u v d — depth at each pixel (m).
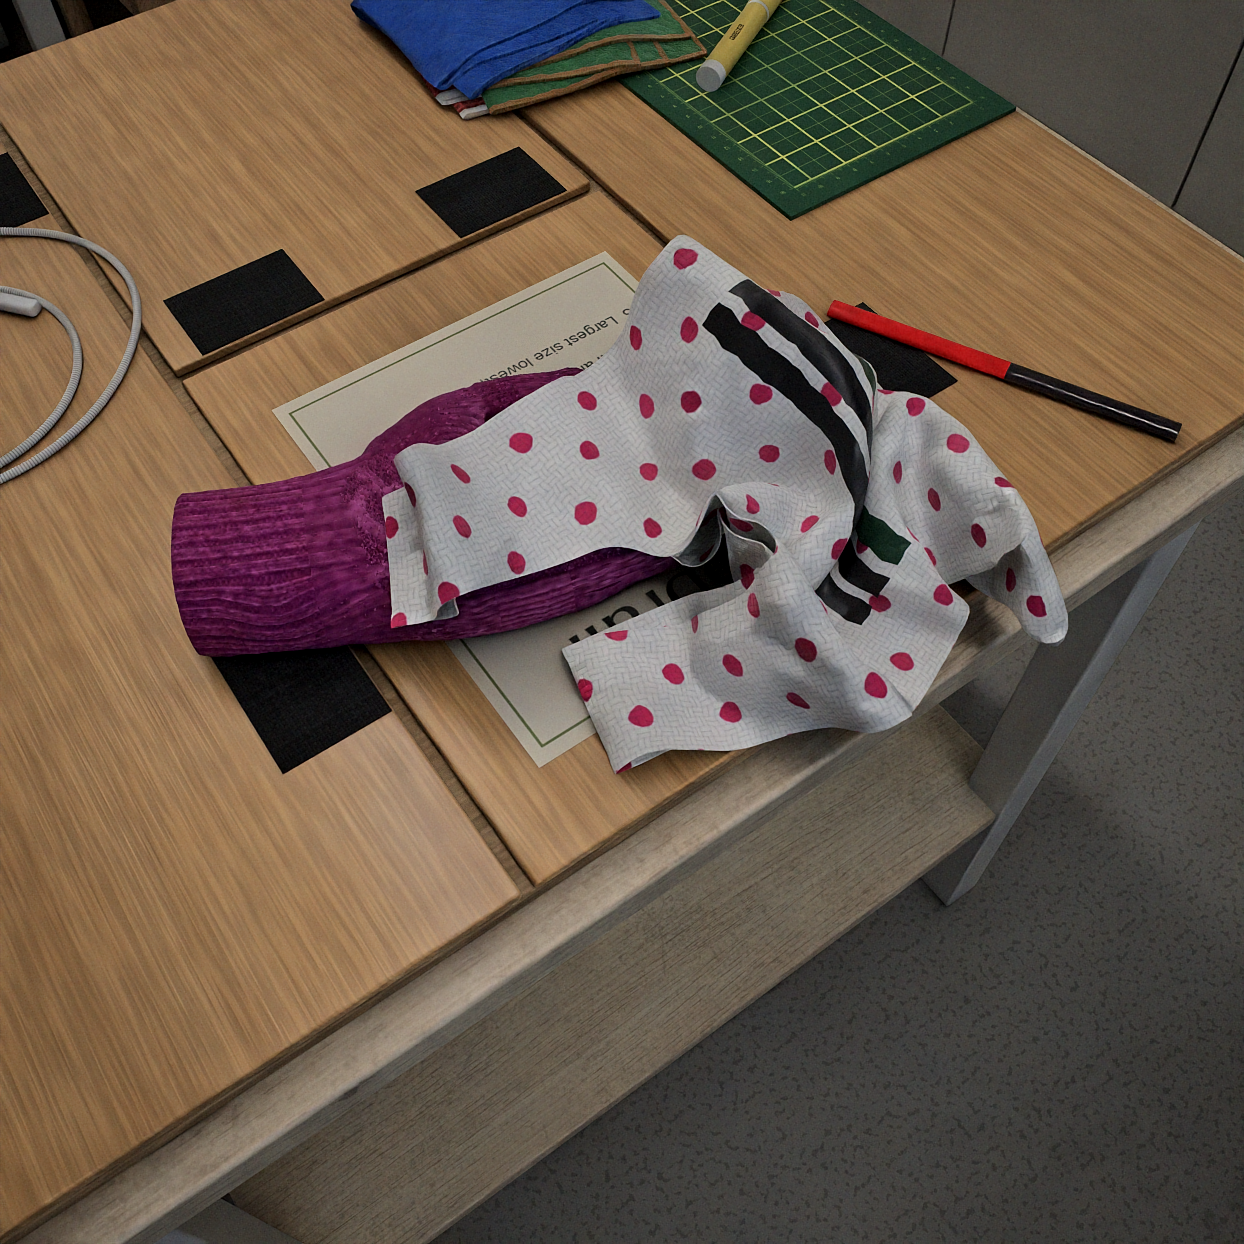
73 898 0.456
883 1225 1.080
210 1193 0.423
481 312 0.632
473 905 0.454
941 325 0.623
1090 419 0.586
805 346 0.474
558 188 0.687
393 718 0.498
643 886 0.475
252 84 0.749
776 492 0.496
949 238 0.661
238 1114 0.428
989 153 0.703
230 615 0.485
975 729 1.358
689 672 0.503
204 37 0.779
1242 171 1.509
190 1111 0.414
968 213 0.673
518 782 0.482
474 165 0.700
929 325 0.624
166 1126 0.411
